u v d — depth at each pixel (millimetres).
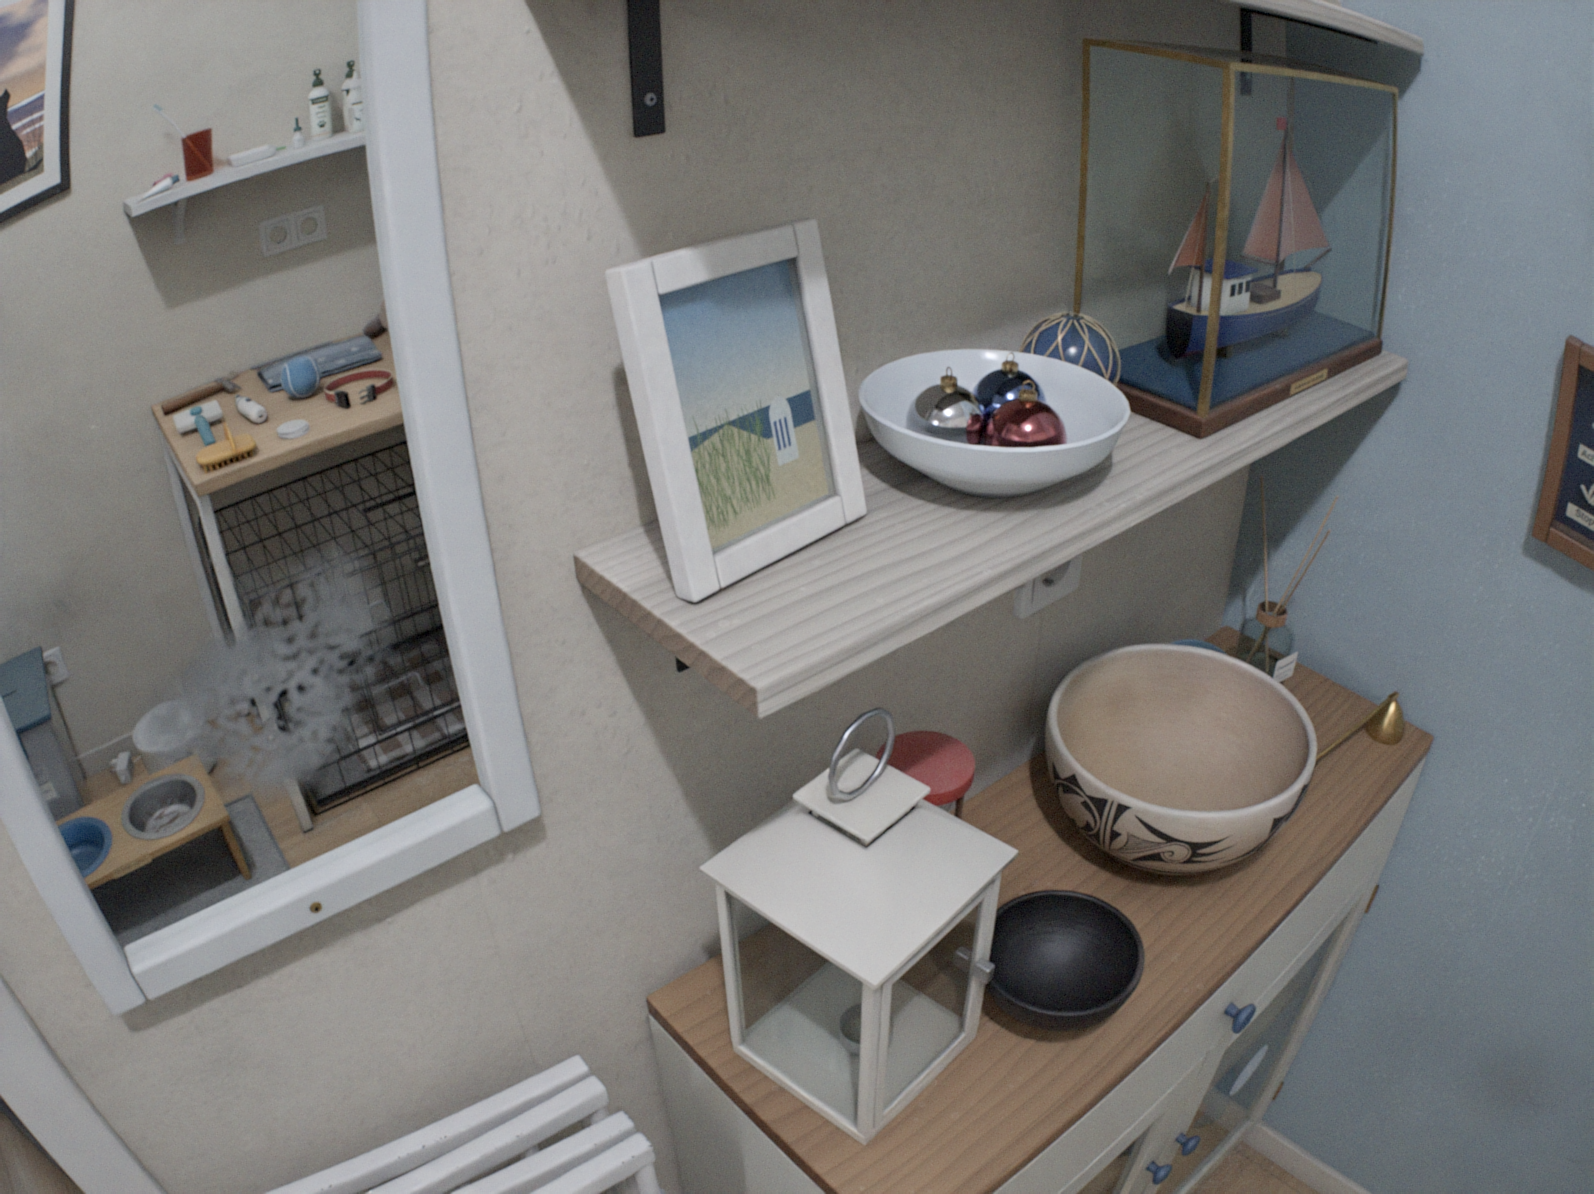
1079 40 711
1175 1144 1028
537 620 632
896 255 690
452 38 454
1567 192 691
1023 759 1056
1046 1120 706
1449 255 843
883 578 592
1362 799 956
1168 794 970
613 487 628
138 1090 558
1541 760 928
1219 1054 944
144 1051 554
